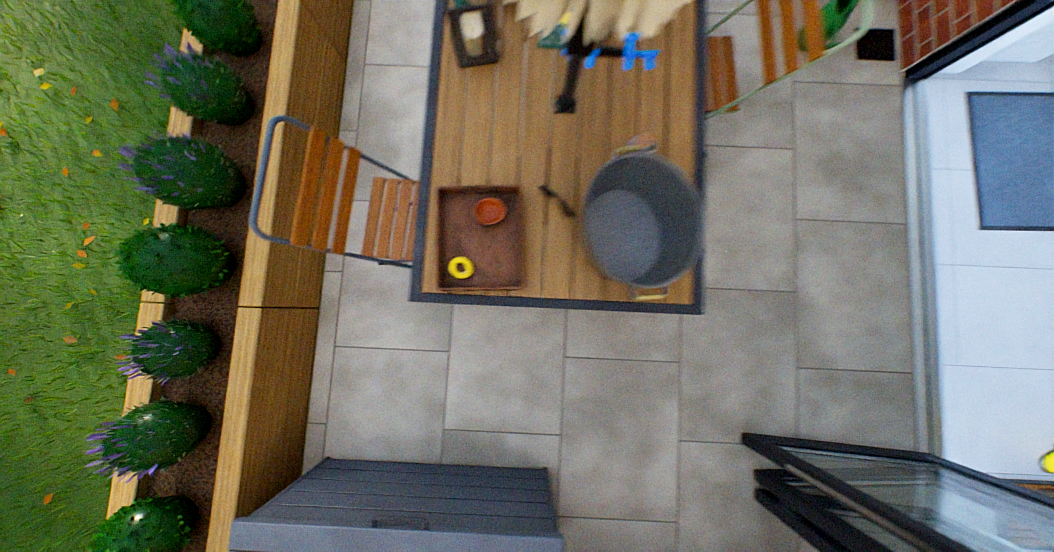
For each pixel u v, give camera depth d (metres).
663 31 1.089
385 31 1.888
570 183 1.046
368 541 1.131
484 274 1.013
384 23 1.892
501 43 1.087
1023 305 1.742
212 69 1.273
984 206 1.783
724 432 1.692
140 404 1.213
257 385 1.362
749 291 1.754
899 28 1.878
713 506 1.661
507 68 1.080
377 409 1.708
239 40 1.391
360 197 1.805
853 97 1.844
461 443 1.692
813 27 1.061
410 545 1.129
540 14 0.580
